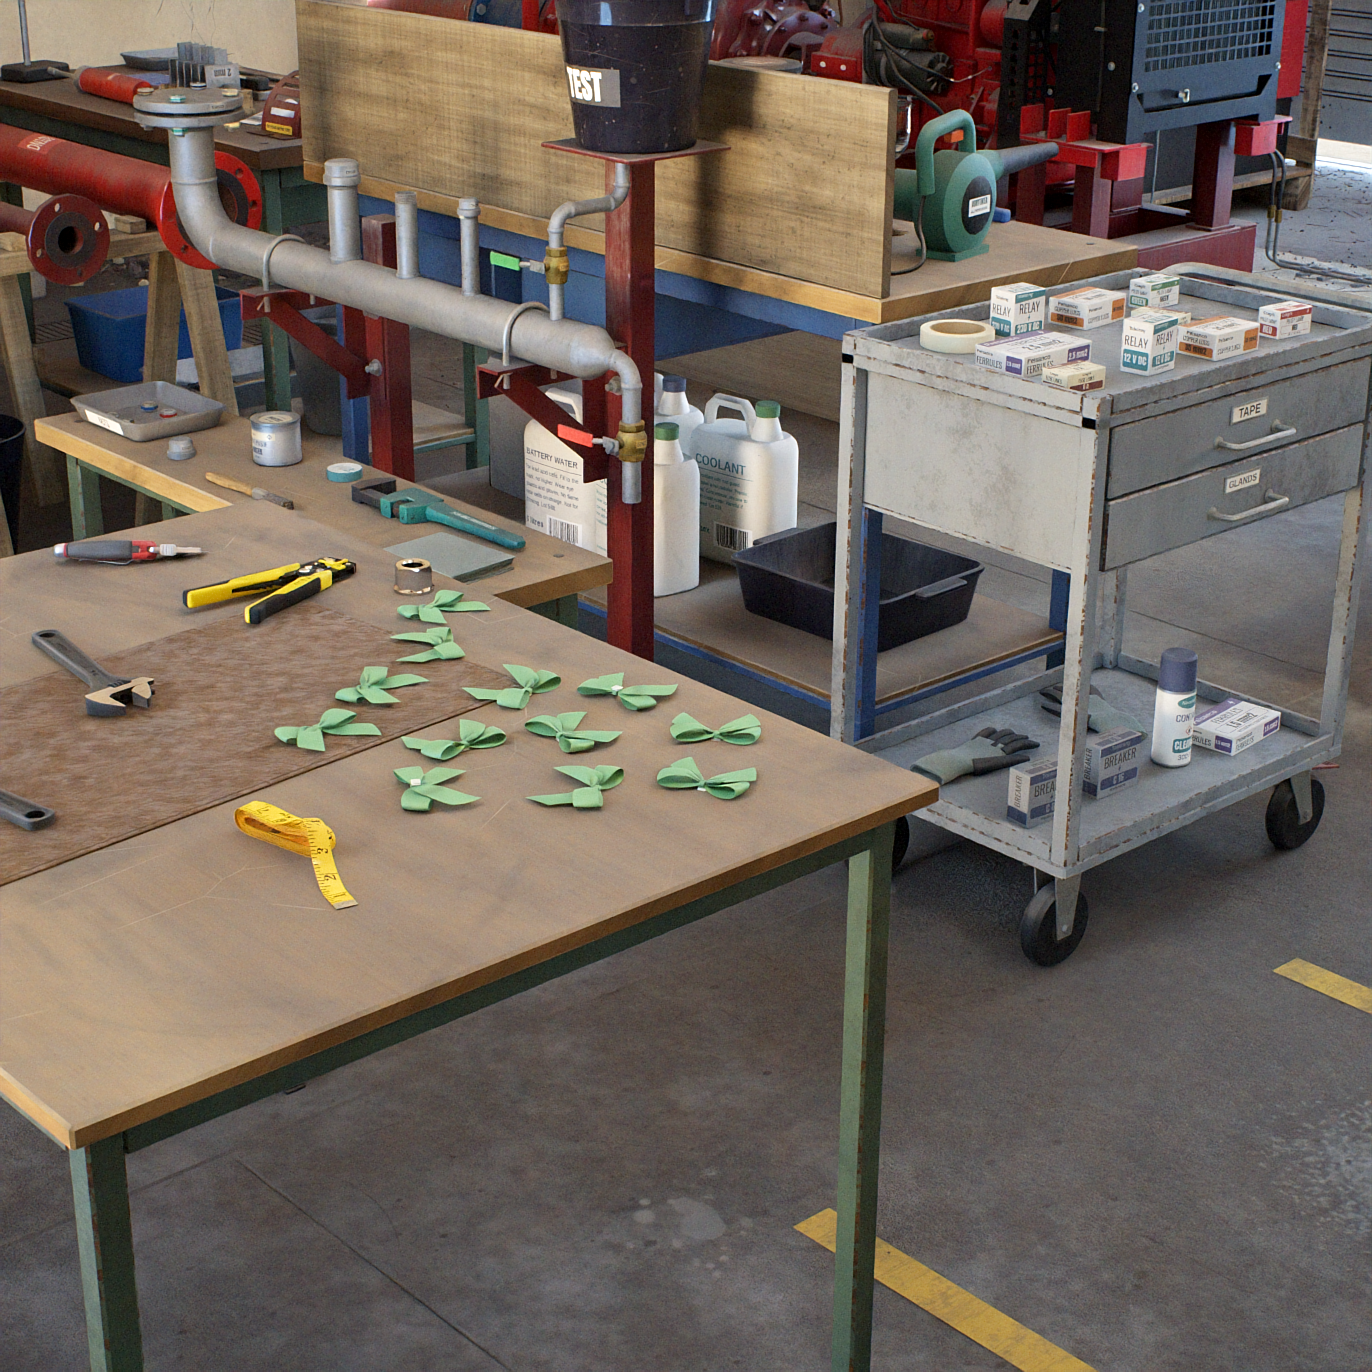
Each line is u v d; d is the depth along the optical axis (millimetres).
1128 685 3978
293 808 2112
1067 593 4138
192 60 5099
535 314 3562
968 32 6313
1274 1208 2929
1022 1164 3013
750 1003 3379
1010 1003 3384
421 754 2221
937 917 3621
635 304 3682
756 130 3662
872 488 3490
